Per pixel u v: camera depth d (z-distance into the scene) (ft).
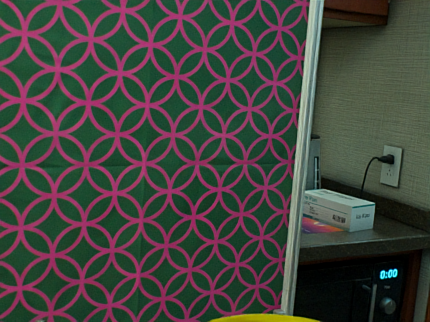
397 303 5.175
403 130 5.343
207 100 3.457
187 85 3.380
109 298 3.386
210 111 3.479
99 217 3.270
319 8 3.646
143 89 3.259
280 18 3.592
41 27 2.948
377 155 5.655
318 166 5.516
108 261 3.342
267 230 3.829
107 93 3.167
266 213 3.801
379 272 5.003
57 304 3.245
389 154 5.438
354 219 4.830
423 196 5.132
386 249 4.730
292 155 3.817
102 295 3.362
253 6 3.490
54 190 3.125
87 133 3.154
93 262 3.301
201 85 3.421
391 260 5.060
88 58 3.086
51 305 3.230
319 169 5.545
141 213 3.386
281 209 3.852
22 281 3.131
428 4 5.067
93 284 3.324
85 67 3.087
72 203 3.184
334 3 5.119
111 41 3.127
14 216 3.050
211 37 3.397
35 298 3.180
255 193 3.733
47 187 3.104
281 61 3.650
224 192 3.624
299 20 3.659
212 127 3.504
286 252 3.927
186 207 3.517
